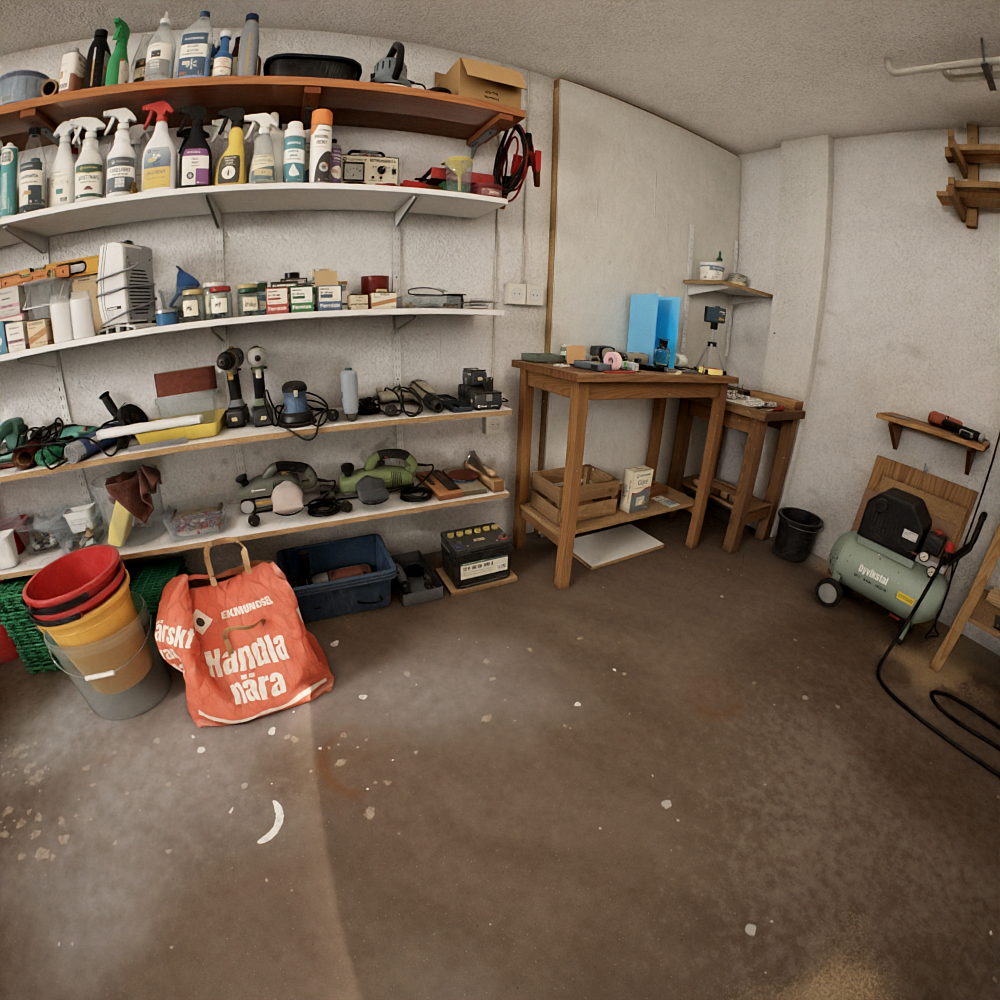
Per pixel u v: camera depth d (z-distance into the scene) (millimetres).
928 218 1162
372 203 1248
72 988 316
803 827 751
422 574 1776
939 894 488
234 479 1485
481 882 711
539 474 1845
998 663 1091
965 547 1137
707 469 1909
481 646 1420
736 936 555
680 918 612
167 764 859
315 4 849
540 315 1798
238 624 1115
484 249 1587
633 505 1869
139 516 1131
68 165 715
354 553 1743
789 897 604
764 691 1185
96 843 607
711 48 1016
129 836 653
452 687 1243
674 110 1542
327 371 1508
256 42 775
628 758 1006
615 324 1909
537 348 1850
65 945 382
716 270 1857
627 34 1032
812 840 714
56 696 949
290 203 1149
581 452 1530
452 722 1120
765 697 1162
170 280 1146
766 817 797
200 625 1074
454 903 666
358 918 616
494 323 1713
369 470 1592
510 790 927
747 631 1466
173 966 437
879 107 1019
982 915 398
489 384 1519
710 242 1982
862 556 1434
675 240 1884
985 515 1028
